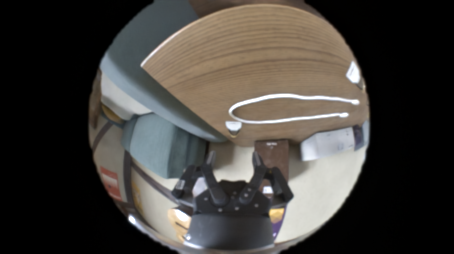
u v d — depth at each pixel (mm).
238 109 172
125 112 530
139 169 845
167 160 357
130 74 111
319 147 235
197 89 129
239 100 147
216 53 78
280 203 69
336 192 193
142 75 133
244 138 366
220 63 89
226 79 110
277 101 139
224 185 96
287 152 317
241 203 72
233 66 91
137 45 88
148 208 554
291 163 449
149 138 459
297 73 84
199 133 429
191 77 107
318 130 242
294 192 366
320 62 59
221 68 95
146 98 182
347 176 184
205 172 115
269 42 61
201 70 98
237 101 150
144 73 134
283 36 51
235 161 566
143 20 56
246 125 240
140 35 80
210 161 139
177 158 404
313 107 135
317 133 256
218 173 565
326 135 236
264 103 148
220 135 498
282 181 92
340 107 110
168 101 216
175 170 378
